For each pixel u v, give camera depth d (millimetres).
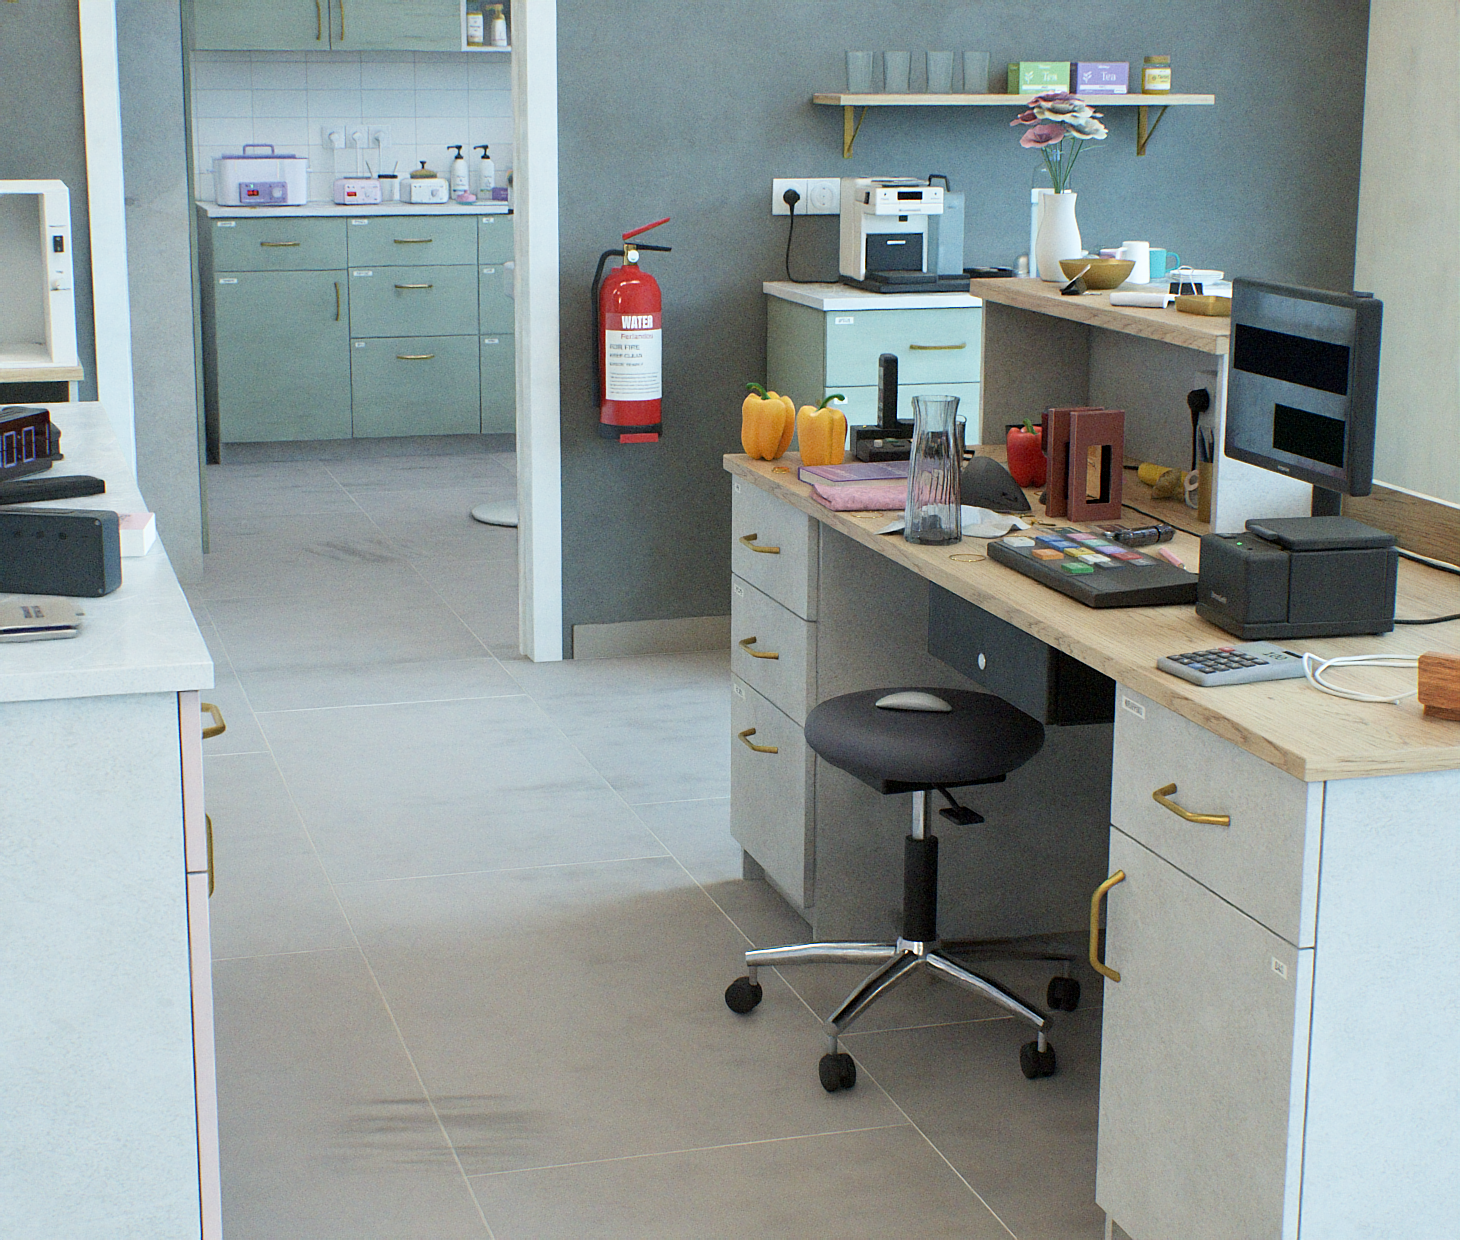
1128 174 6284
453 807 4924
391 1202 3229
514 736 5439
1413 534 3503
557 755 5293
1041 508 3841
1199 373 4017
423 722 5550
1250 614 2954
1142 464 4067
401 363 9095
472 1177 3301
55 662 2248
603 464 6059
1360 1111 2597
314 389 9027
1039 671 3123
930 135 6117
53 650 2293
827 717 3674
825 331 5682
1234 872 2658
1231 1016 2684
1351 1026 2572
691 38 5903
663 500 6121
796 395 5904
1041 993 3958
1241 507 3638
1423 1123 2622
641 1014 3865
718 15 5909
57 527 2510
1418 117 6192
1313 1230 2611
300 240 8903
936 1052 3722
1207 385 3989
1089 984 3998
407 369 9106
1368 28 6385
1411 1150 2625
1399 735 2561
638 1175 3309
